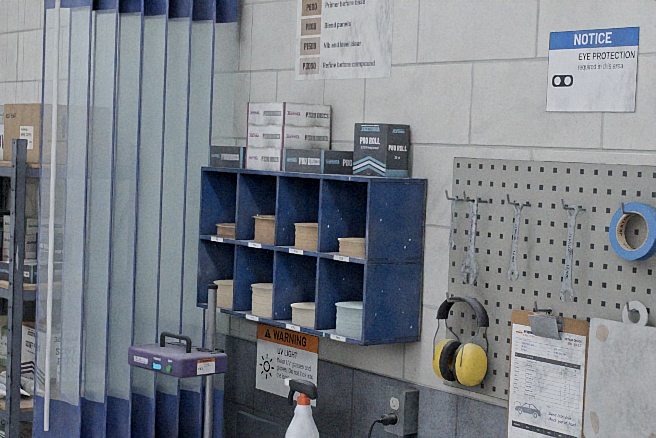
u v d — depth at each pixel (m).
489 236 2.933
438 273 3.104
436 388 3.111
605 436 2.617
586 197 2.700
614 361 2.602
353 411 3.371
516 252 2.803
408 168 3.191
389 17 3.245
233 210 3.690
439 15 3.098
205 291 3.649
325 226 3.182
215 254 3.662
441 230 3.095
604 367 2.622
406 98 3.197
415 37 3.169
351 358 3.377
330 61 3.443
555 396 2.760
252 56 3.747
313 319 3.249
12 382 4.040
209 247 3.648
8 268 4.181
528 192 2.834
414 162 3.173
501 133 2.931
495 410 2.949
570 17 2.763
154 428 3.624
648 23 2.596
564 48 2.775
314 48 3.500
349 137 3.381
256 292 3.426
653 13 2.586
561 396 2.747
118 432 3.610
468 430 3.021
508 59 2.913
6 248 4.703
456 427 3.054
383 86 3.268
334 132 3.433
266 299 3.400
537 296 2.814
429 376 3.131
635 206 2.554
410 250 3.111
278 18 3.640
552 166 2.777
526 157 2.869
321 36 3.475
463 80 3.031
